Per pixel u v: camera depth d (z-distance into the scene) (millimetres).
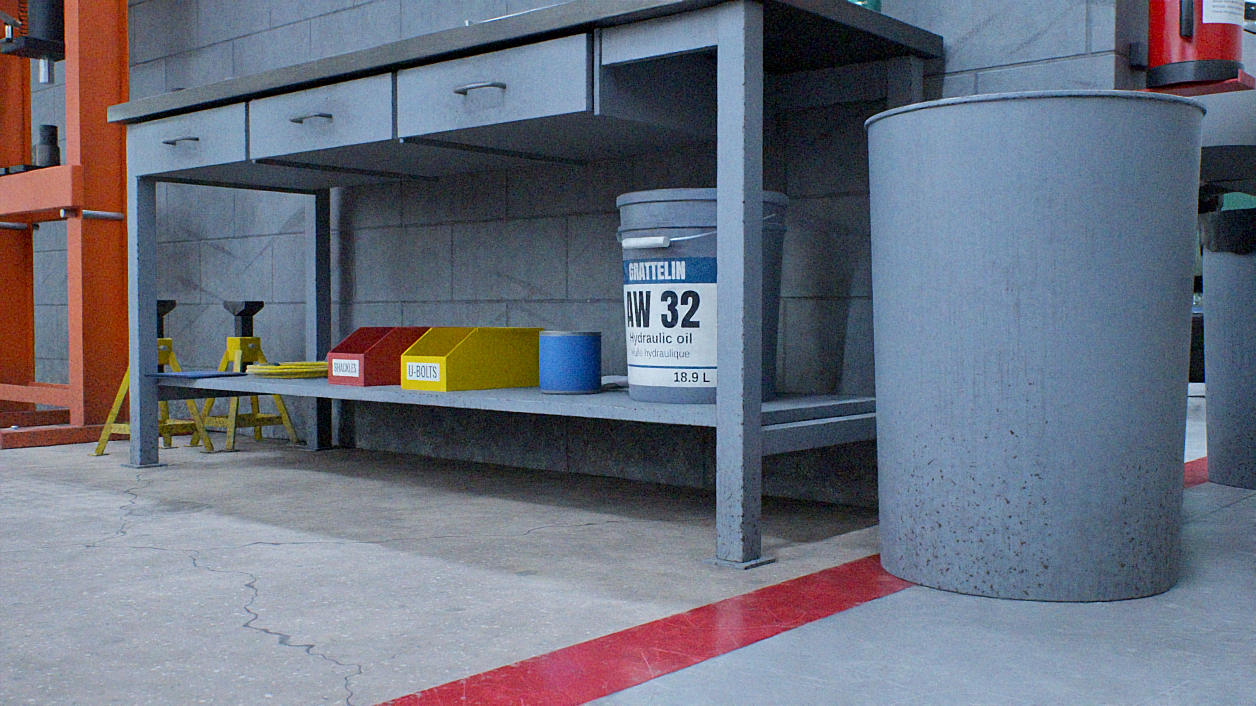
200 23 3899
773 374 2177
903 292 1700
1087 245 1568
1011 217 1583
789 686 1239
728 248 1827
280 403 3498
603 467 2818
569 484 2710
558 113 2033
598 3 1938
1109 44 2053
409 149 2503
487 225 3053
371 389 2502
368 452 3331
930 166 1645
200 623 1492
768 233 2120
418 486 2676
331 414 3415
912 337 1688
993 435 1610
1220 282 2687
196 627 1473
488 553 1929
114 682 1253
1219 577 1754
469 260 3099
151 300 3008
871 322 2357
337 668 1303
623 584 1709
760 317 1846
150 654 1356
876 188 1766
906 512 1718
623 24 1965
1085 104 1557
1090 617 1522
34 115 4684
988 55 2191
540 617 1522
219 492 2584
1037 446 1591
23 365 4094
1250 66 4037
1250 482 2635
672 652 1360
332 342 3483
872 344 2357
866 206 2359
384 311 3326
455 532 2114
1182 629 1464
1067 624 1487
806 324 2453
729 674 1280
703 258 2074
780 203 2136
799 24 1967
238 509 2360
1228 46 1991
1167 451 1636
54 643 1401
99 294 3613
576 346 2336
